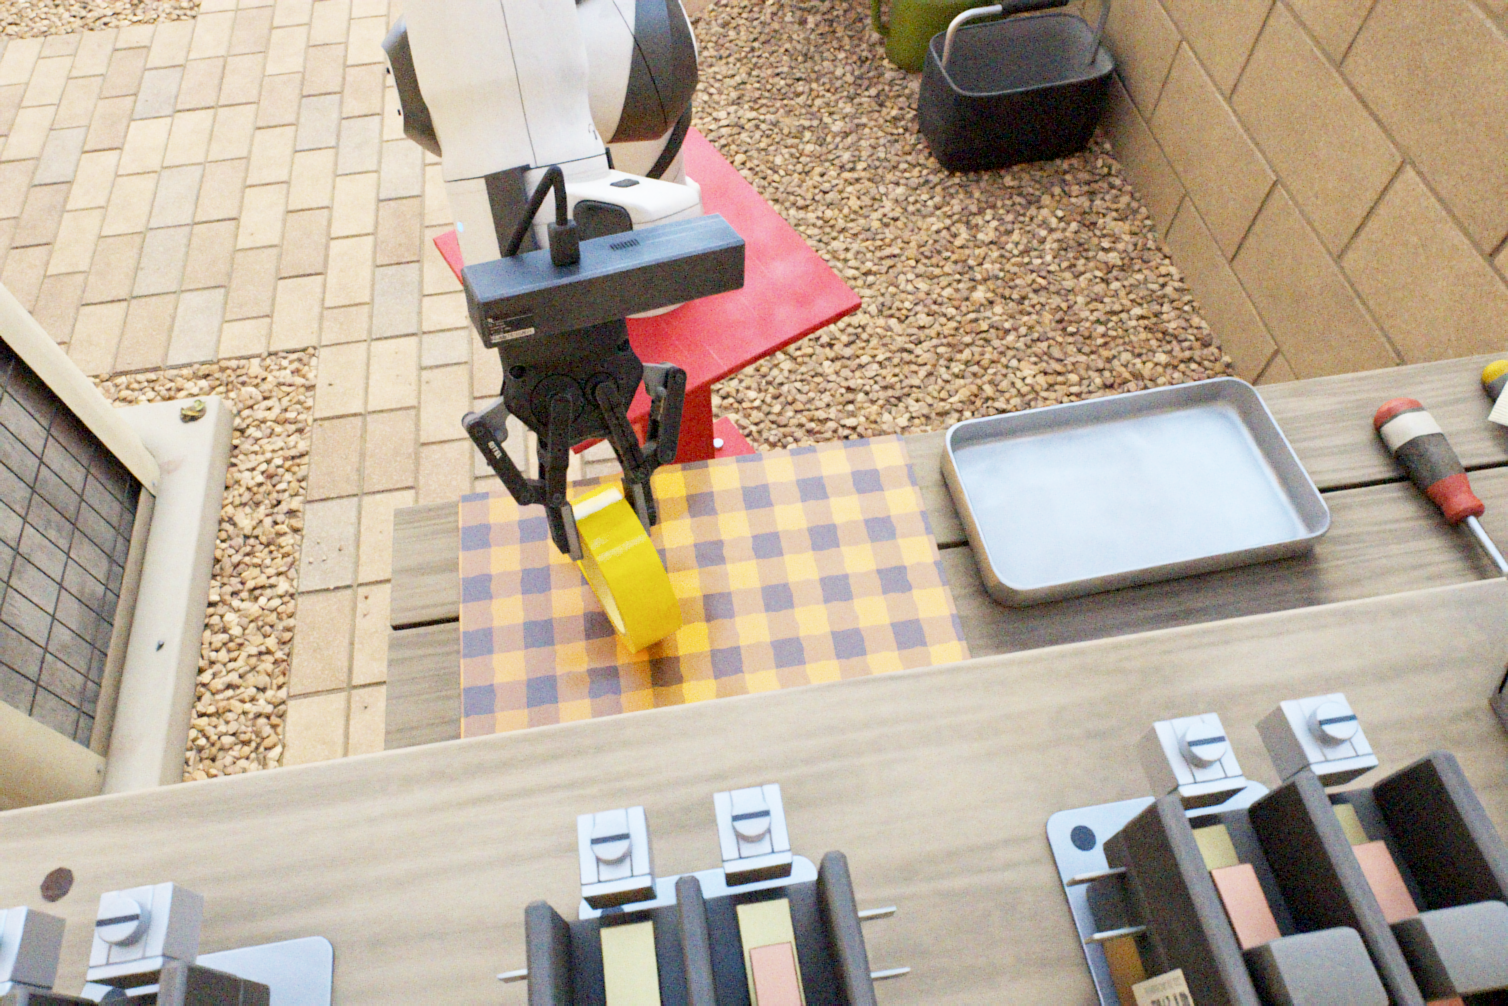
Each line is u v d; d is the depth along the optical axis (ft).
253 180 7.290
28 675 4.317
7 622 4.230
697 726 0.741
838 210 7.008
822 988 0.528
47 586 4.531
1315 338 5.378
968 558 2.294
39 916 0.530
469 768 0.728
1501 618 0.775
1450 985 0.459
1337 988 0.456
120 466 5.281
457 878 0.687
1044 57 7.355
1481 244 4.239
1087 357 6.207
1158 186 6.736
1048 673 0.758
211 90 7.876
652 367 1.939
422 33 1.576
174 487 5.548
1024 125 6.846
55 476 4.705
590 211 1.625
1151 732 0.565
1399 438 2.368
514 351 1.773
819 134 7.427
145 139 7.575
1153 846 0.525
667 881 0.678
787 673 2.147
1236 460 2.412
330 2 8.509
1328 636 0.770
